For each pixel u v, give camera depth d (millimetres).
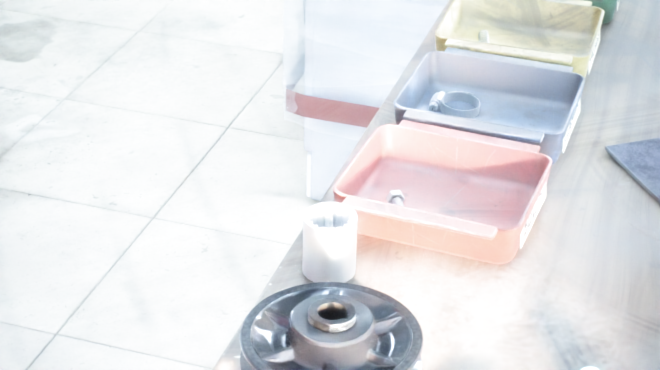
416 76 1237
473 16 1411
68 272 2523
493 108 1248
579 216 1096
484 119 1229
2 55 3318
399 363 868
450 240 1031
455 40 1296
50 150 2917
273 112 3089
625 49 1374
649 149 1181
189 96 3149
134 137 2974
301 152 2932
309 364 873
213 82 3215
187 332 2371
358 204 1033
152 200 2748
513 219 1082
